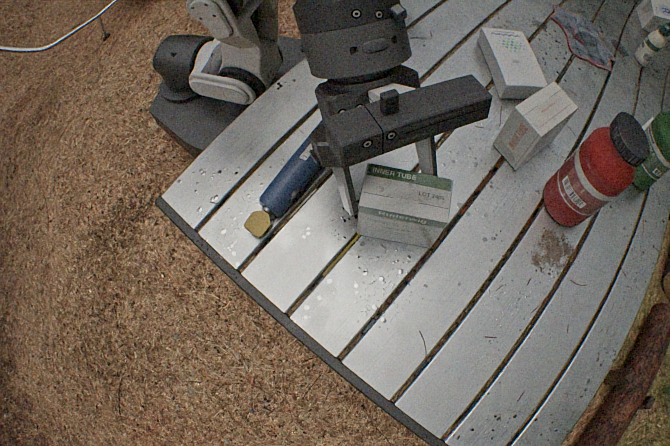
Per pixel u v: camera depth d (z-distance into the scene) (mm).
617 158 350
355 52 312
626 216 515
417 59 573
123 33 1533
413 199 417
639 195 524
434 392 462
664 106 581
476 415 454
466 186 523
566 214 480
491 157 534
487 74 569
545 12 619
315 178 525
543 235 506
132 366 1171
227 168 529
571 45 591
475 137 541
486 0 616
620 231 509
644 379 969
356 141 287
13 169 1369
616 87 579
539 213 515
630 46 623
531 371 465
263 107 552
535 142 453
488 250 503
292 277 495
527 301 487
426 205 416
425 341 476
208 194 521
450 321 482
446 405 457
